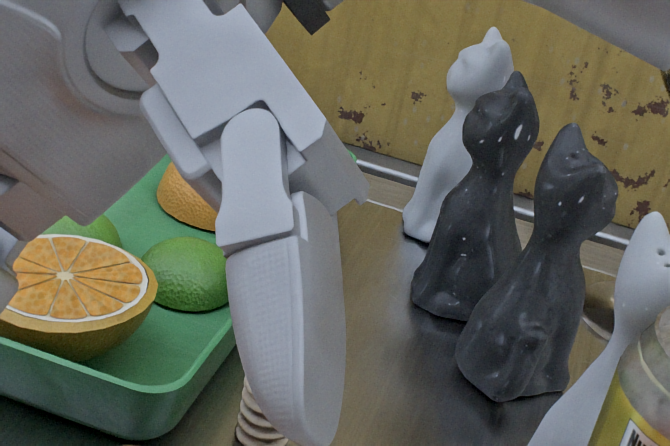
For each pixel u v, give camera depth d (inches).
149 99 7.99
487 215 19.03
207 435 15.67
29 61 8.35
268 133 7.37
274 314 6.85
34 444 14.82
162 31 8.09
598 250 23.57
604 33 8.01
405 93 29.11
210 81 7.74
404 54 28.69
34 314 15.15
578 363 19.32
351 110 29.76
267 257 7.02
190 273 18.02
